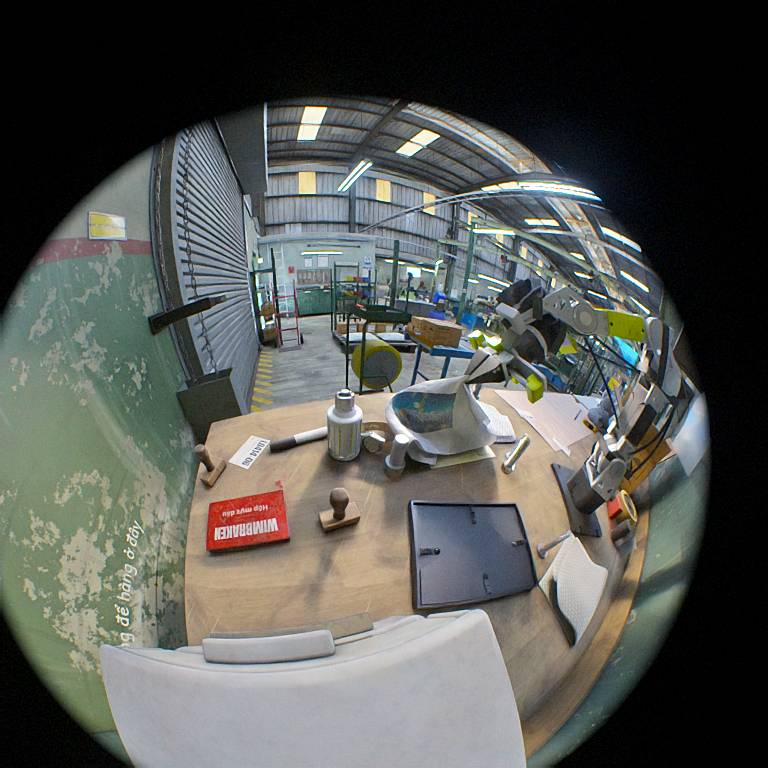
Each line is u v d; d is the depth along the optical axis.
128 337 0.350
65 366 0.138
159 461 0.557
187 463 0.760
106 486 0.296
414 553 0.218
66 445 0.173
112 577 0.236
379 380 1.632
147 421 0.500
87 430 0.239
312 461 0.326
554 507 0.252
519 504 0.265
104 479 0.292
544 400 0.537
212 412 0.831
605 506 0.229
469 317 5.488
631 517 0.142
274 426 0.385
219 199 0.518
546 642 0.114
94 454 0.263
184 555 0.581
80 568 0.153
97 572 0.197
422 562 0.212
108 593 0.203
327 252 3.986
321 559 0.227
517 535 0.220
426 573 0.199
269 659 0.065
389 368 1.563
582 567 0.162
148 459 0.495
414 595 0.190
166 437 0.616
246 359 2.009
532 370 0.179
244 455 0.335
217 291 1.006
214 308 0.993
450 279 7.821
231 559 0.220
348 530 0.252
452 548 0.220
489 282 7.988
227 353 1.321
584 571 0.155
